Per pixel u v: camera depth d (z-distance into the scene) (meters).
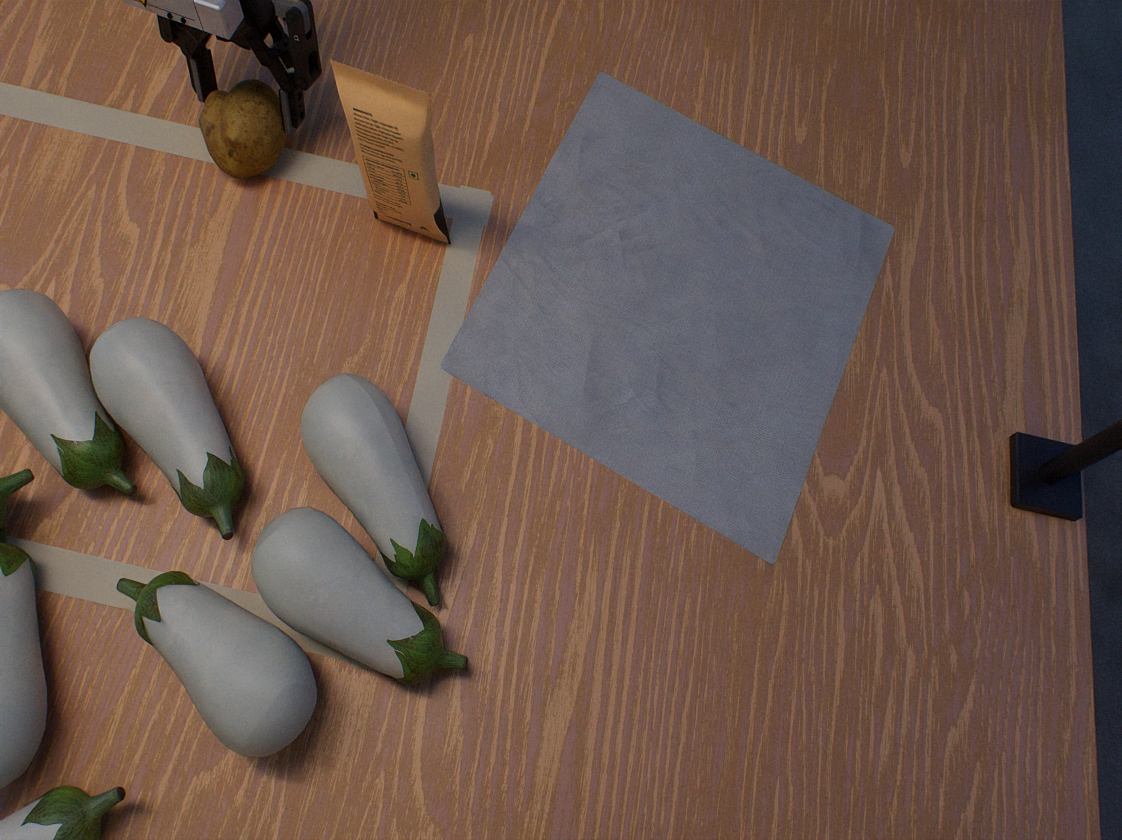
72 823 0.525
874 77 0.819
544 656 0.622
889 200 0.774
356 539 0.639
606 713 0.612
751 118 0.793
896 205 0.773
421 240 0.725
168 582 0.574
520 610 0.631
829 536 0.667
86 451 0.596
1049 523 0.684
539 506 0.658
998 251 0.765
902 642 0.644
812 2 0.845
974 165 0.794
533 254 0.728
